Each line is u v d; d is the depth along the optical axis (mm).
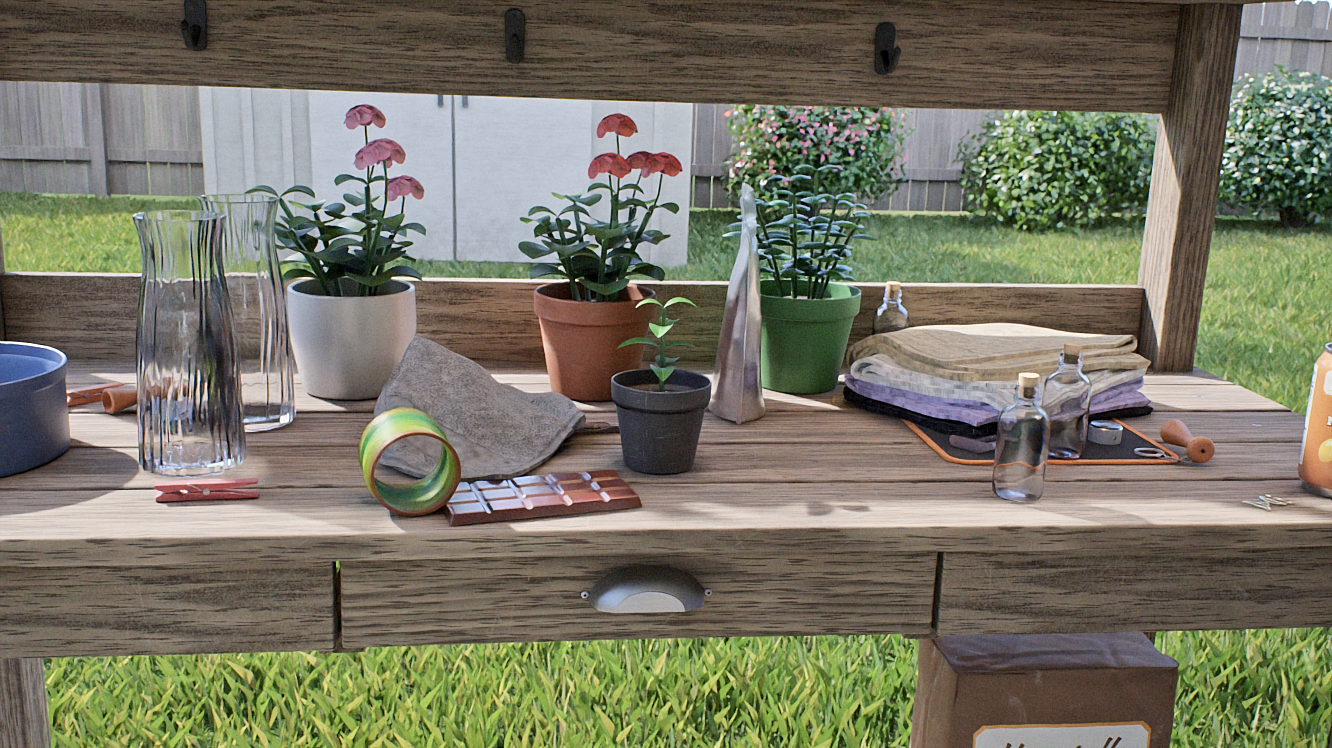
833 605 986
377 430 936
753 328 1173
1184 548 968
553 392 1145
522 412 1088
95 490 966
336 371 1204
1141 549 965
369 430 948
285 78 1307
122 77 1289
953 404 1158
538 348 1408
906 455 1107
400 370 1094
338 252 1186
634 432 1022
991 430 1136
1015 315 1464
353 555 892
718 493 993
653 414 1009
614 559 955
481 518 912
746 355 1169
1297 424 1249
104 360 1346
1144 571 1012
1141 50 1405
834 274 1260
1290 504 1015
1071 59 1398
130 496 949
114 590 917
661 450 1021
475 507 919
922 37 1373
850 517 951
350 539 888
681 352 1429
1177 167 1407
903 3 1362
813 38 1359
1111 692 1269
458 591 947
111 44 1280
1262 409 1301
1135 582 1013
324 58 1307
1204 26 1358
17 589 908
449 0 1307
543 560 949
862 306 1440
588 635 968
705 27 1343
